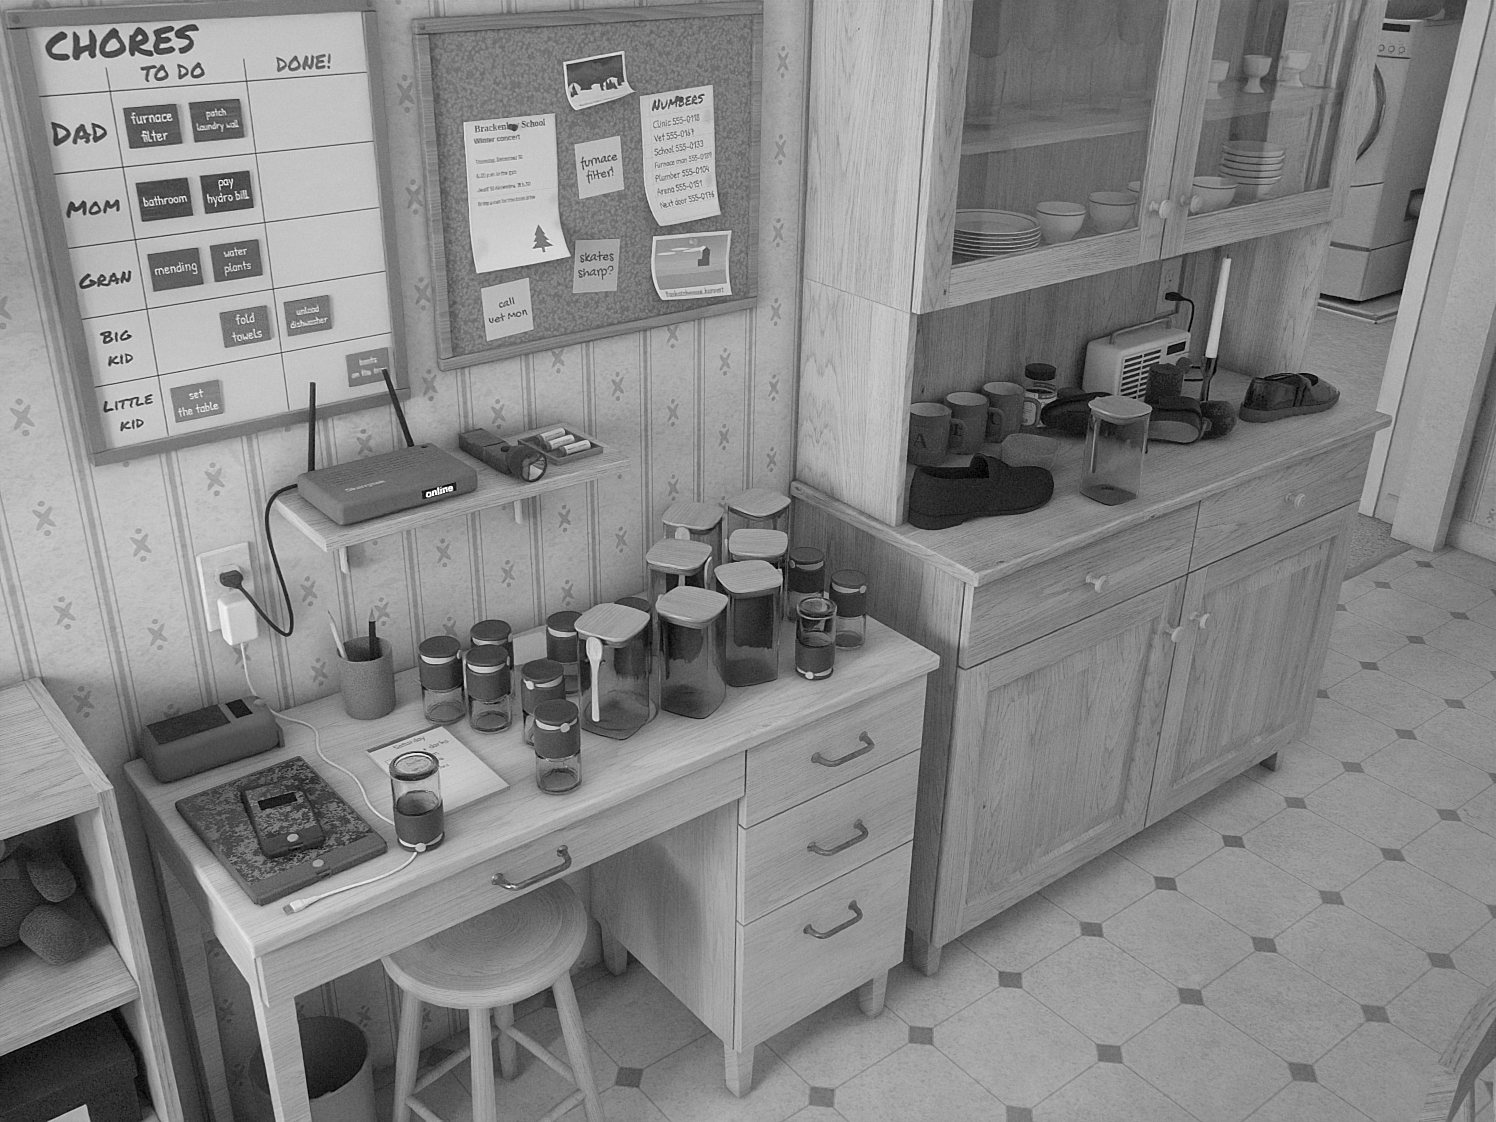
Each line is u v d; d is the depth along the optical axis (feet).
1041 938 9.064
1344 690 11.851
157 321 5.735
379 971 7.716
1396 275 22.058
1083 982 8.718
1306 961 8.924
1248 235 8.754
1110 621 8.360
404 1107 7.267
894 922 8.048
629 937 8.255
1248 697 9.818
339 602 6.747
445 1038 8.203
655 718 6.756
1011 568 7.449
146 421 5.851
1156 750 9.265
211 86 5.543
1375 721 11.433
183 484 6.071
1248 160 9.258
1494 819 10.292
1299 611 9.832
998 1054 8.181
